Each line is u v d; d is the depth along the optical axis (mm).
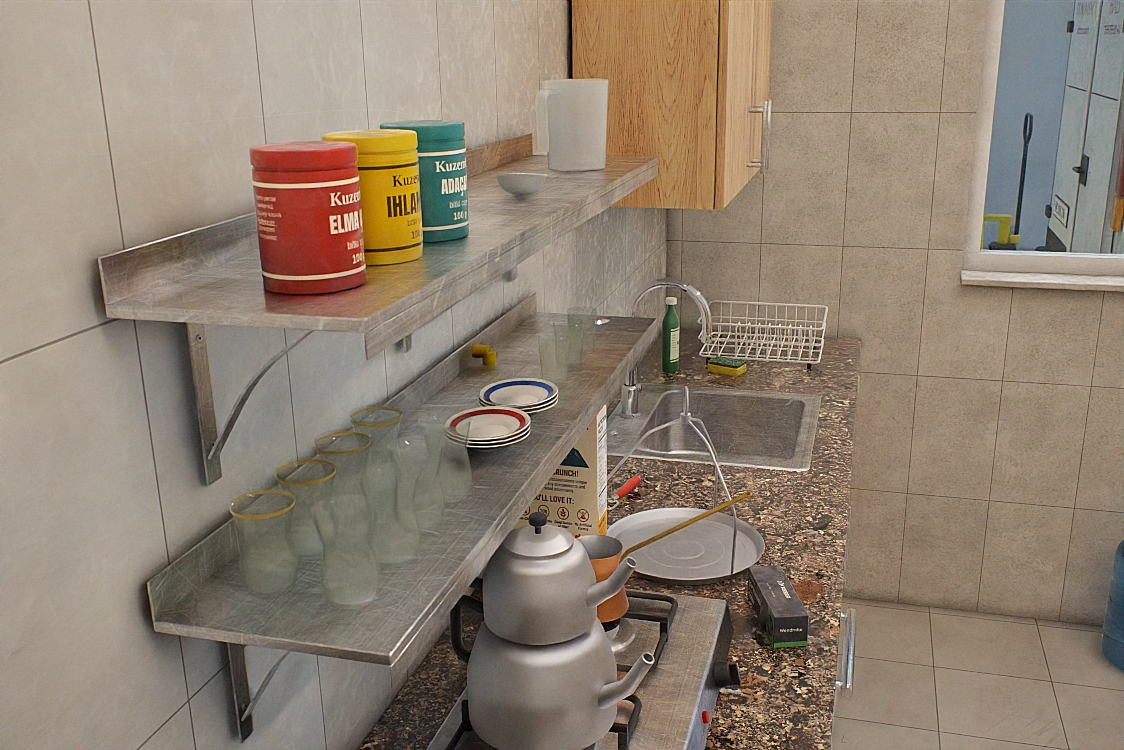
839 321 3400
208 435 1064
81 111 884
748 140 2601
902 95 3154
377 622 991
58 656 901
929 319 3325
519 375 1707
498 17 1823
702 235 3434
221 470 1090
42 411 864
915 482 3490
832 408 2771
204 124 1047
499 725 1261
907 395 3413
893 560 3589
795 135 3267
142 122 958
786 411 2861
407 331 928
